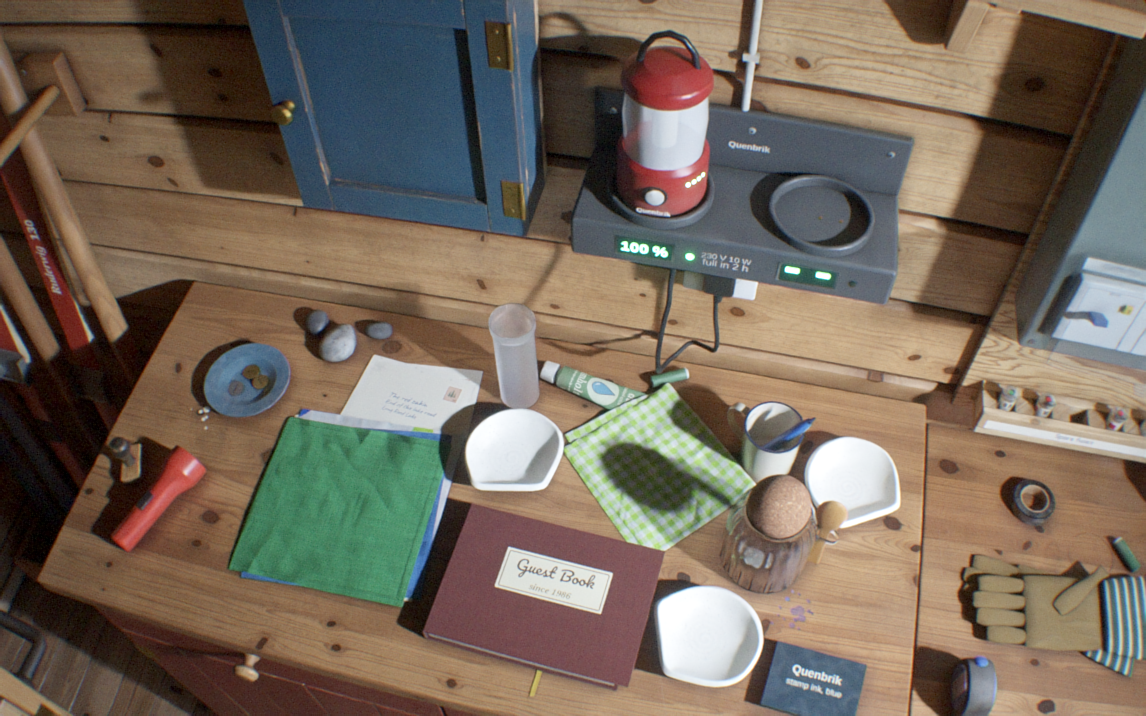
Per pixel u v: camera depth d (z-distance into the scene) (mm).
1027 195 917
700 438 1177
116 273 1424
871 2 792
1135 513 1167
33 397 1576
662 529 1112
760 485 984
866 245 907
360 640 1043
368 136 954
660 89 808
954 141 890
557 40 909
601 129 975
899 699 986
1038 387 1131
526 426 1176
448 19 805
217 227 1274
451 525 1124
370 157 979
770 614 1051
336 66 885
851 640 1029
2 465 1904
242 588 1080
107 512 1138
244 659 1175
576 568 1061
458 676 1018
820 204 940
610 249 954
